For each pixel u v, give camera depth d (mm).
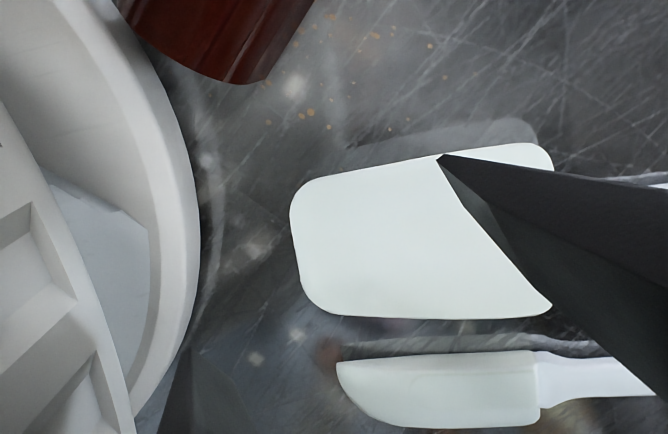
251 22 178
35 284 92
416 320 239
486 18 198
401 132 214
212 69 181
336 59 209
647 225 56
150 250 214
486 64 203
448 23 200
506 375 227
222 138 224
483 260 212
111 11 202
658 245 54
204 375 86
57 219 96
